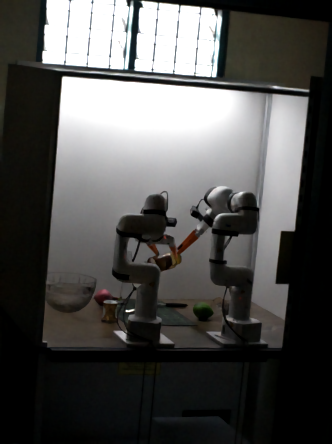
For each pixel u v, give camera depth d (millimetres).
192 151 5078
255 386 5600
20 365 5353
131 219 4187
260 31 6013
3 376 5236
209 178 5125
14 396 5455
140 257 5079
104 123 4926
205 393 5405
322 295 2617
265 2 2443
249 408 5656
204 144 5091
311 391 2648
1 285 4696
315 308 2647
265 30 6021
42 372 4143
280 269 3174
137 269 4277
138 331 4269
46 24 5690
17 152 4502
